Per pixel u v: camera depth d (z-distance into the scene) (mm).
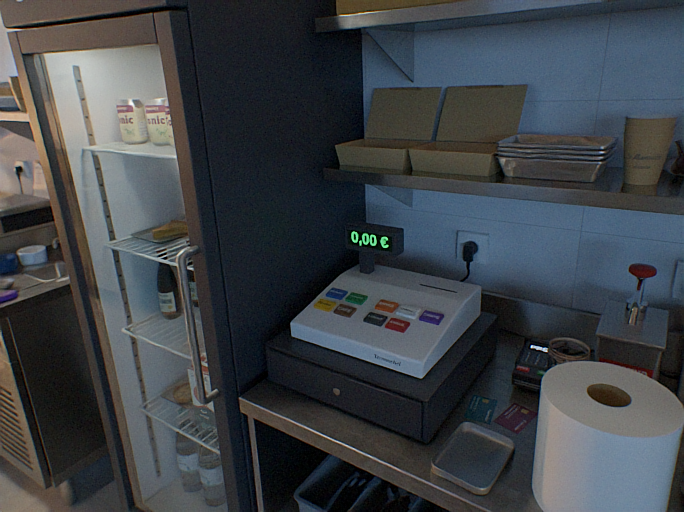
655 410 747
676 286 1128
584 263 1239
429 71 1314
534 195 991
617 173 1063
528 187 993
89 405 1978
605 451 715
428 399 939
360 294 1204
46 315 1786
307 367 1091
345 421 1051
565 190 957
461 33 1241
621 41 1067
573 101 1148
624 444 701
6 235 2056
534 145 1010
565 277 1275
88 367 1948
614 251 1193
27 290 1788
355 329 1103
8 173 2863
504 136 1180
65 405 1899
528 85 1190
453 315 1092
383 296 1193
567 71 1137
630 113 1094
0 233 2090
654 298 1176
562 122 1173
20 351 1737
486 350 1203
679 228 1107
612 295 1225
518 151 1036
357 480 1383
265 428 1213
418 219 1463
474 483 881
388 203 1505
